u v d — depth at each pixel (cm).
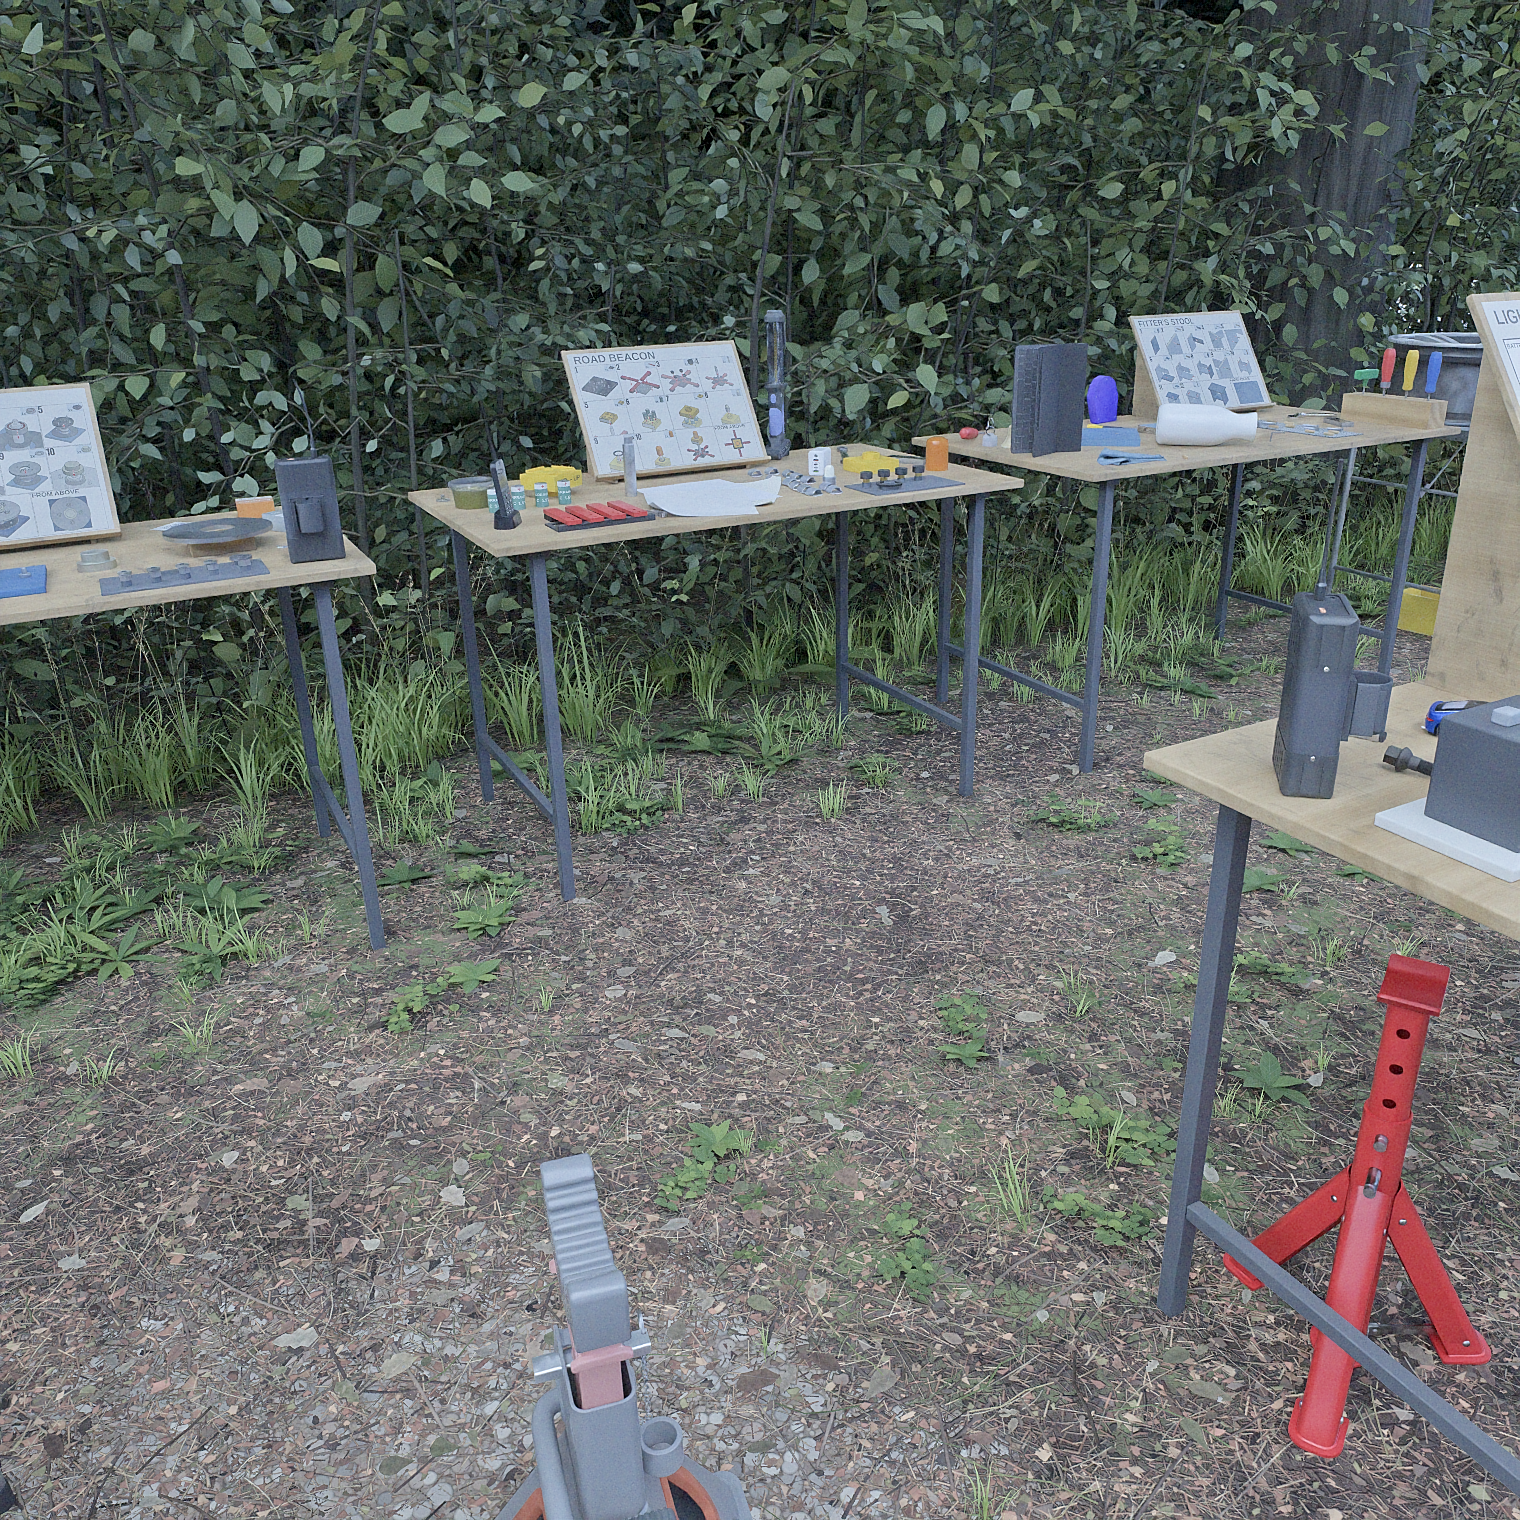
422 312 326.2
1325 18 440.0
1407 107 460.8
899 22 383.6
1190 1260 153.1
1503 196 622.3
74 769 320.1
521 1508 116.3
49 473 236.3
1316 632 111.0
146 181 304.0
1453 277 529.0
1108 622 424.2
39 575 209.5
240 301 380.8
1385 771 122.5
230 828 296.6
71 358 324.8
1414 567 496.5
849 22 364.0
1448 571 140.0
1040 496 437.5
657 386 292.0
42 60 315.2
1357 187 460.5
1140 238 413.8
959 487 269.0
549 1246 169.3
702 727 345.1
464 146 456.6
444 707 327.6
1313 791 116.3
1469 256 471.0
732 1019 218.4
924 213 384.8
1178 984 220.8
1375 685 113.3
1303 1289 136.2
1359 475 477.7
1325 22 440.4
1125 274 419.1
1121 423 355.7
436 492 279.3
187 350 323.8
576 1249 98.9
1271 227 473.1
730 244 417.1
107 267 316.8
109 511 239.0
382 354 312.5
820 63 366.7
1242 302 456.5
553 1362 105.2
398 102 671.8
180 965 236.0
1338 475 110.9
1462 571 138.5
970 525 280.0
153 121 274.4
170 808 308.5
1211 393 363.5
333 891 265.8
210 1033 214.0
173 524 253.1
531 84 297.9
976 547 280.7
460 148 456.1
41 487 235.2
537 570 233.9
